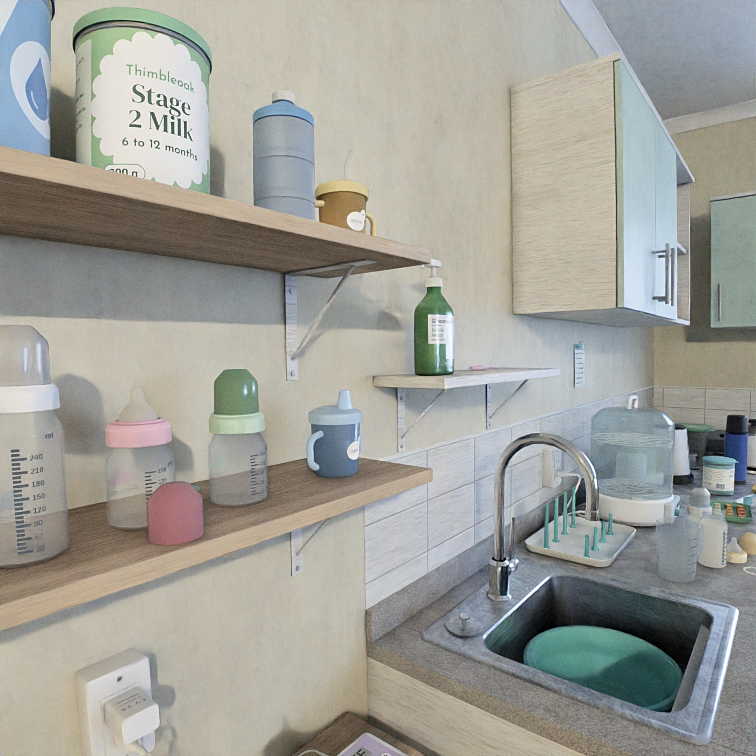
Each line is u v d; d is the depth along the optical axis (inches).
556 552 50.05
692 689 29.62
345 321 34.04
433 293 35.87
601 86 46.65
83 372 21.52
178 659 25.09
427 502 41.96
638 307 50.86
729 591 41.91
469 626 37.21
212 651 26.61
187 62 18.05
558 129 49.47
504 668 32.39
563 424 65.84
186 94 18.07
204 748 26.24
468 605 41.02
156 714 20.82
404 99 38.52
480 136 47.73
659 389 107.55
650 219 54.80
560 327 64.49
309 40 30.95
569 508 66.30
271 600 29.65
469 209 46.33
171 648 24.80
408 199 39.15
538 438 39.27
